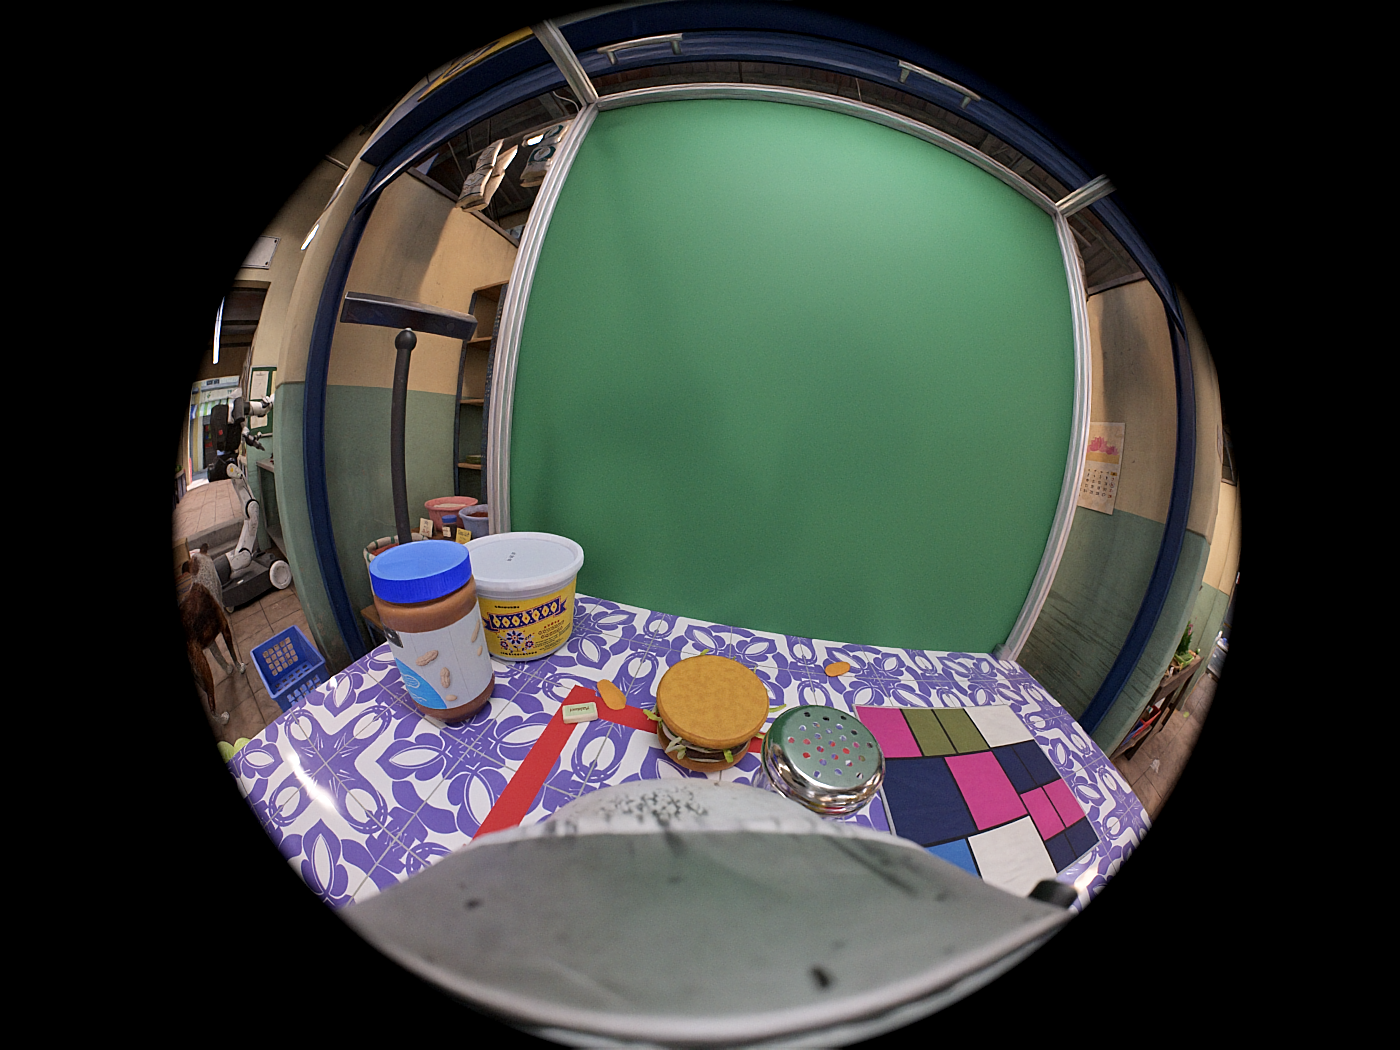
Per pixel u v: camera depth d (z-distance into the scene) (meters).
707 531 0.451
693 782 0.054
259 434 0.631
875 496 0.406
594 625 0.429
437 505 1.166
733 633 0.469
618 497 0.453
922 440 0.375
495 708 0.245
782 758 0.132
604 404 0.417
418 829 0.099
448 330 0.239
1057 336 0.270
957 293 0.300
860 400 0.374
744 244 0.330
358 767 0.111
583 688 0.306
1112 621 0.497
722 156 0.278
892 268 0.309
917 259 0.296
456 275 0.940
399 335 0.189
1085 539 0.702
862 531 0.422
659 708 0.232
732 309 0.361
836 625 0.467
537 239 0.337
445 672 0.190
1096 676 0.503
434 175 1.140
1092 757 0.141
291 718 0.090
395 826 0.089
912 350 0.342
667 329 0.379
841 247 0.312
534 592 0.294
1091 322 0.496
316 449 0.544
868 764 0.125
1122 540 0.502
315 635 0.604
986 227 0.239
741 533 0.445
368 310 0.142
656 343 0.386
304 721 0.102
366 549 0.753
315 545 0.582
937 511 0.398
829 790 0.112
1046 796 0.132
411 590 0.163
